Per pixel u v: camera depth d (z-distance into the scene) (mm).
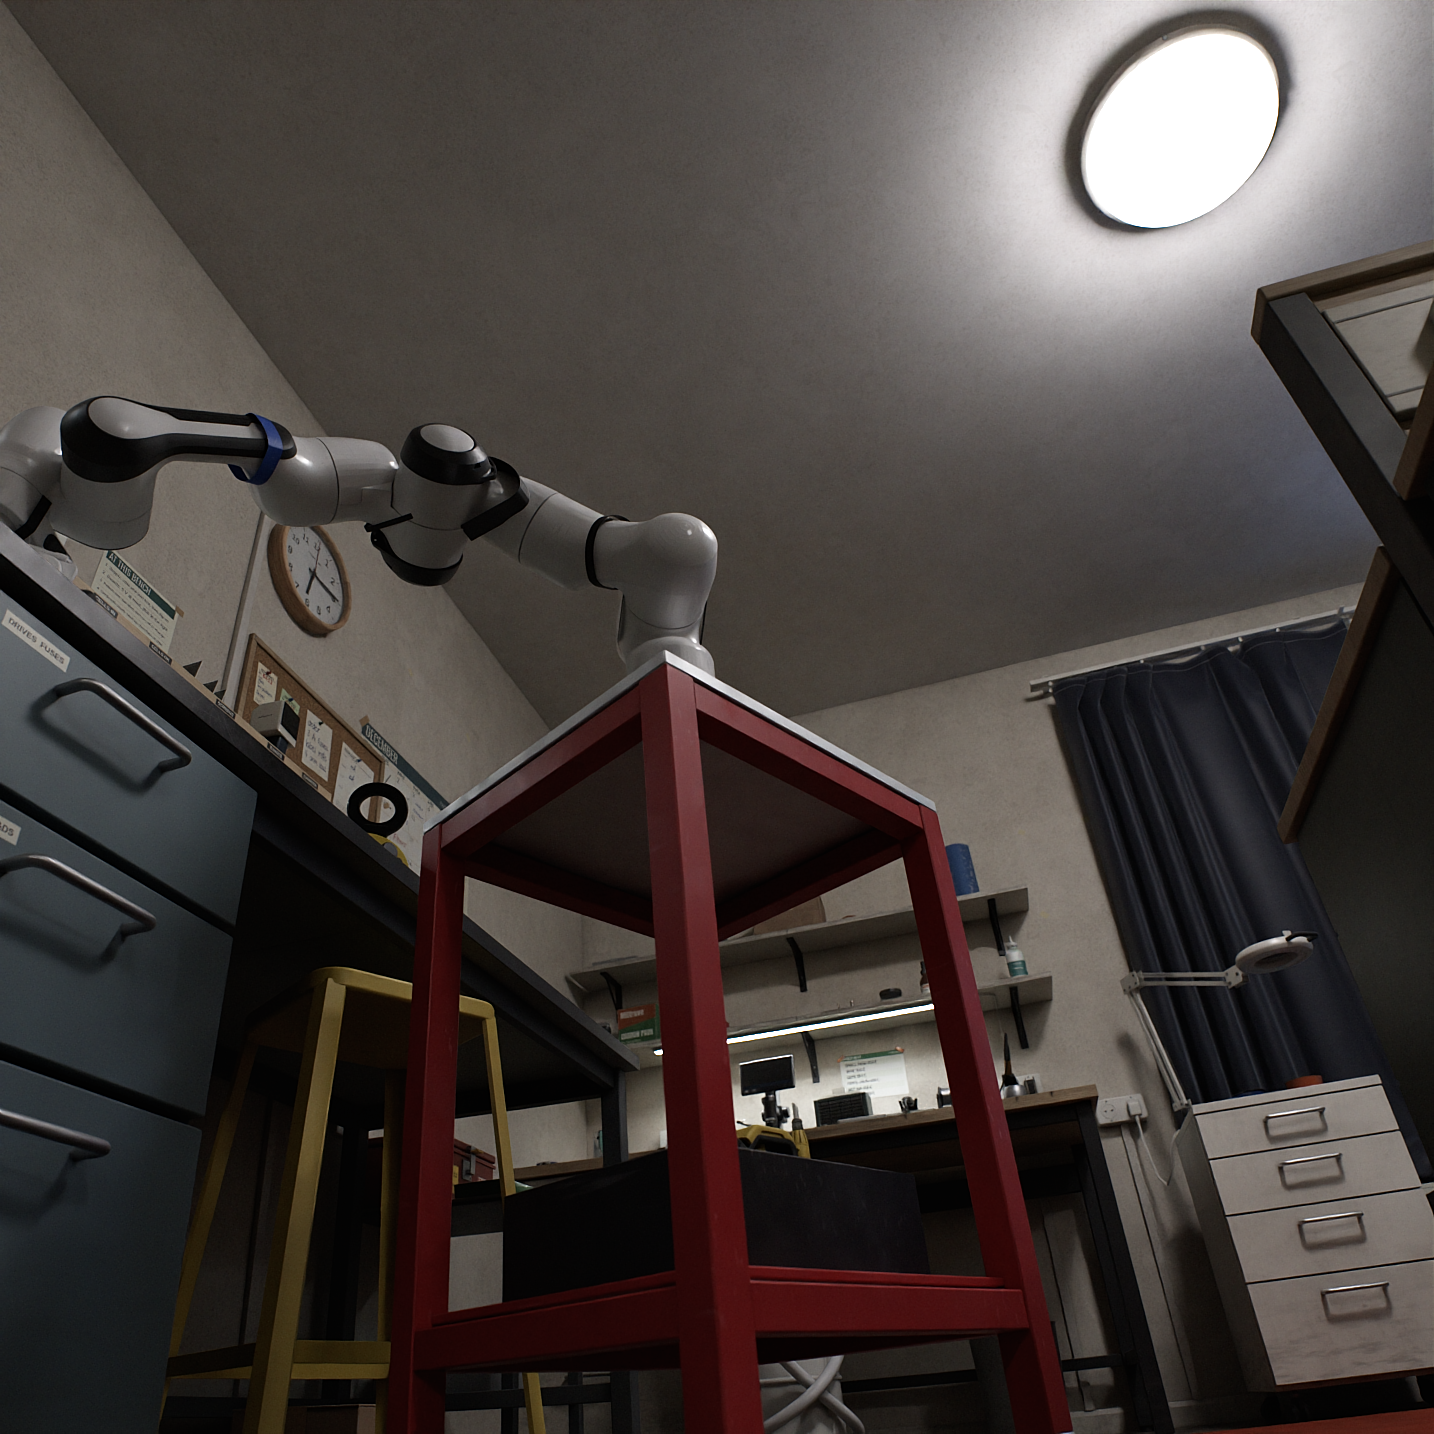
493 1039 1406
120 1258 790
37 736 831
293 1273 1059
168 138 2182
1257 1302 2212
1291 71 2184
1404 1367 2065
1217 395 2935
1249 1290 2228
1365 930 1152
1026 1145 2936
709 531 1293
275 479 1205
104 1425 736
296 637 2509
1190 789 3406
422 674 3144
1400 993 1089
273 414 2624
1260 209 2458
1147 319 2713
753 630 3715
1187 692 3552
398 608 3085
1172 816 3381
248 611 2310
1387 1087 2790
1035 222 2470
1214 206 2334
